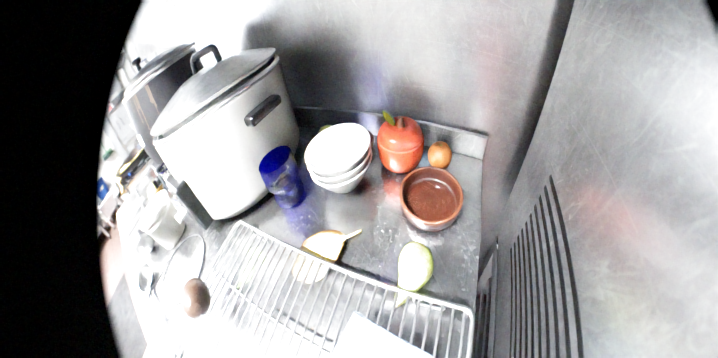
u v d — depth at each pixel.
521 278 0.365
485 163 0.570
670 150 0.084
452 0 0.331
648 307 0.090
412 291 0.295
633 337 0.097
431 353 0.272
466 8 0.334
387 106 0.532
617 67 0.144
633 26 0.109
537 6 0.289
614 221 0.148
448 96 0.474
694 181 0.062
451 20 0.358
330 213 0.407
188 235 0.326
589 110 0.204
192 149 0.220
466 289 0.333
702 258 0.051
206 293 0.211
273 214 0.393
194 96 0.204
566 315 0.197
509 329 0.363
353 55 0.453
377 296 0.317
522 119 0.455
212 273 0.260
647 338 0.083
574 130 0.242
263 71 0.305
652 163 0.103
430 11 0.355
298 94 0.561
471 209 0.436
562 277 0.225
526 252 0.367
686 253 0.064
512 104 0.439
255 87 0.293
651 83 0.099
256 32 0.425
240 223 0.331
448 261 0.362
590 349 0.143
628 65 0.126
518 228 0.436
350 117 0.554
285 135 0.416
